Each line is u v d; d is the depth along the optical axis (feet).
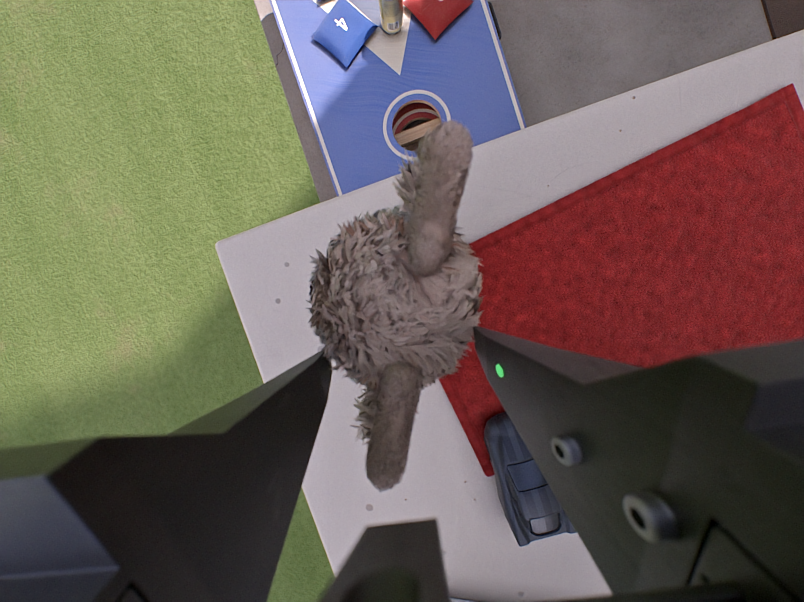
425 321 0.285
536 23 2.855
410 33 2.498
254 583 0.188
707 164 0.684
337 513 0.860
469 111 2.519
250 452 0.198
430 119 2.791
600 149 0.712
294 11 2.556
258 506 0.200
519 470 0.698
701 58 2.767
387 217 0.316
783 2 2.643
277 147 3.405
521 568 0.831
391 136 2.590
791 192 0.675
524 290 0.745
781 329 0.704
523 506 0.682
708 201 0.691
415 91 2.539
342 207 0.776
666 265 0.712
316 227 0.786
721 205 0.690
